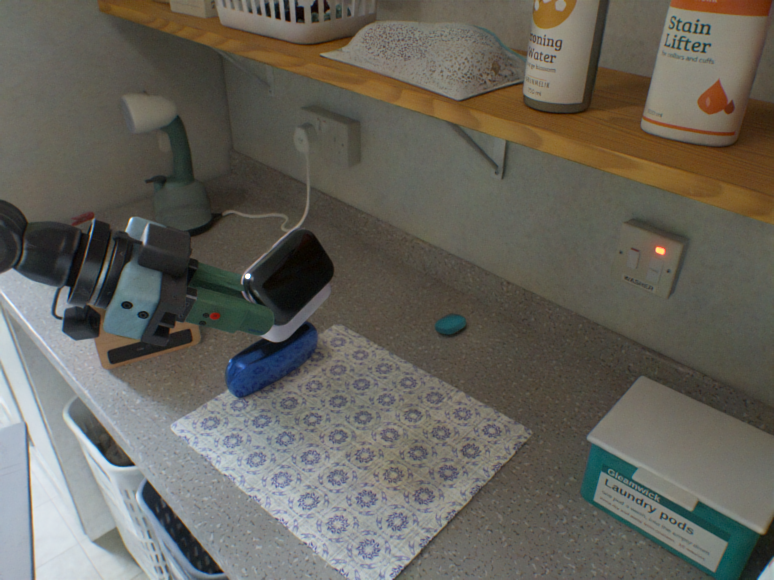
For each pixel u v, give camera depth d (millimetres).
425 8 1019
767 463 702
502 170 1019
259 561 713
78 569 1696
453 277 1176
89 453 1490
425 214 1195
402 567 706
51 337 1052
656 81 596
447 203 1143
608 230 928
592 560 718
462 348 1037
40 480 1942
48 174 1329
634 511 735
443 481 806
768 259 782
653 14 774
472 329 1081
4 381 1811
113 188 1437
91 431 1579
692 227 836
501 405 927
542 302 1045
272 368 928
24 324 1101
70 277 495
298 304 598
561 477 817
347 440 863
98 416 933
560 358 1018
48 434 1569
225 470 818
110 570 1694
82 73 1298
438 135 1099
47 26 1222
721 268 829
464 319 1064
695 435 737
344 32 959
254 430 877
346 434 872
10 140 1255
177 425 884
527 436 872
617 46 820
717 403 883
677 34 566
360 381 964
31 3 1190
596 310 995
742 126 643
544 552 726
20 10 1182
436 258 1190
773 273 784
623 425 749
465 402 927
